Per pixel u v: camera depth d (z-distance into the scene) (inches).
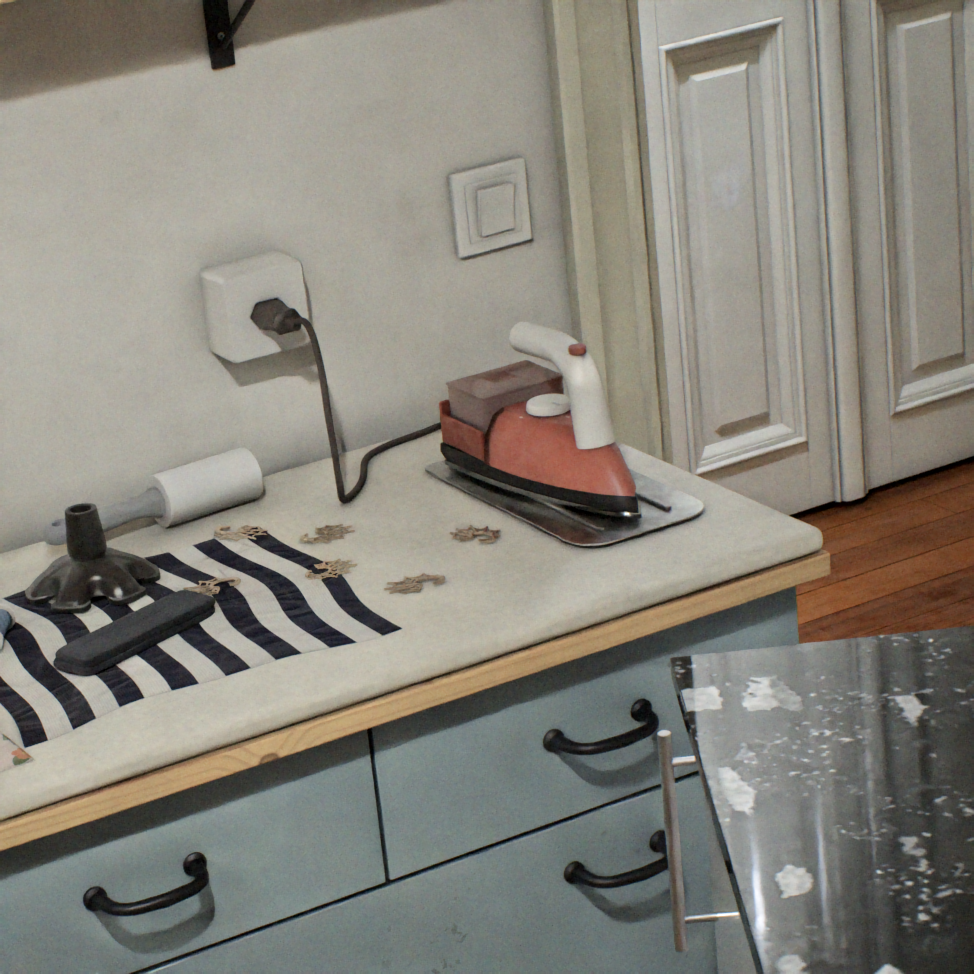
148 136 104.57
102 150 103.92
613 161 113.11
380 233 109.95
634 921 99.69
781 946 72.96
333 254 109.31
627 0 111.97
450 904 95.96
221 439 109.42
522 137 111.53
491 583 96.43
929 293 191.23
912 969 71.09
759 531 97.55
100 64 102.95
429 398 113.00
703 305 183.69
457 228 111.02
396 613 95.11
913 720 83.92
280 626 95.31
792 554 96.78
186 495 104.73
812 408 189.20
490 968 97.47
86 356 105.95
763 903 75.12
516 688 94.66
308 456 111.32
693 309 183.25
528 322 102.84
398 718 91.53
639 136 113.98
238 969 92.92
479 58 109.71
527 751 95.58
